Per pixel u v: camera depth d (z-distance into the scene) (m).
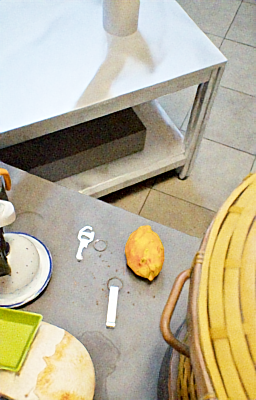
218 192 1.490
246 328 0.274
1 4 1.129
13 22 1.095
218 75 1.102
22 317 0.616
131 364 0.676
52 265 0.756
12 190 0.833
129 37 1.093
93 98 0.974
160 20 1.135
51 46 1.058
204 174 1.527
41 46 1.055
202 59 1.064
